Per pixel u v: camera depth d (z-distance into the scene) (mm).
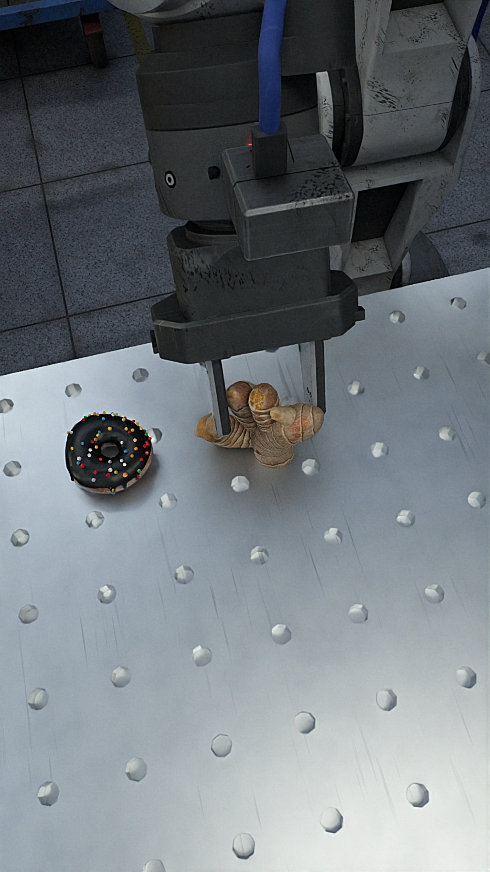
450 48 678
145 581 441
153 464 478
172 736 400
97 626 429
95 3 1563
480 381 502
